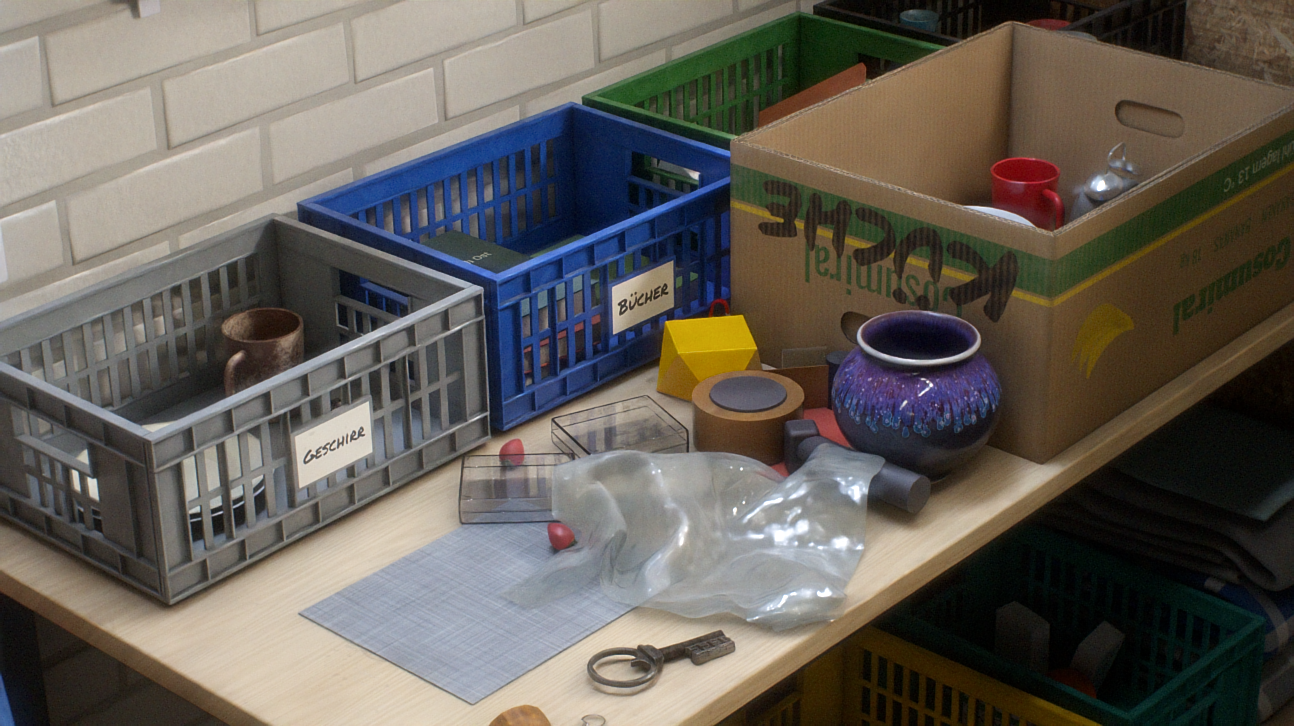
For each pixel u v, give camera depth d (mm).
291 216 2575
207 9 2411
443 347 2317
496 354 2379
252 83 2481
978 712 3024
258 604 2146
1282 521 3149
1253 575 3121
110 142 2369
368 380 2251
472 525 2261
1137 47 3132
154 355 2426
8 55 2250
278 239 2503
